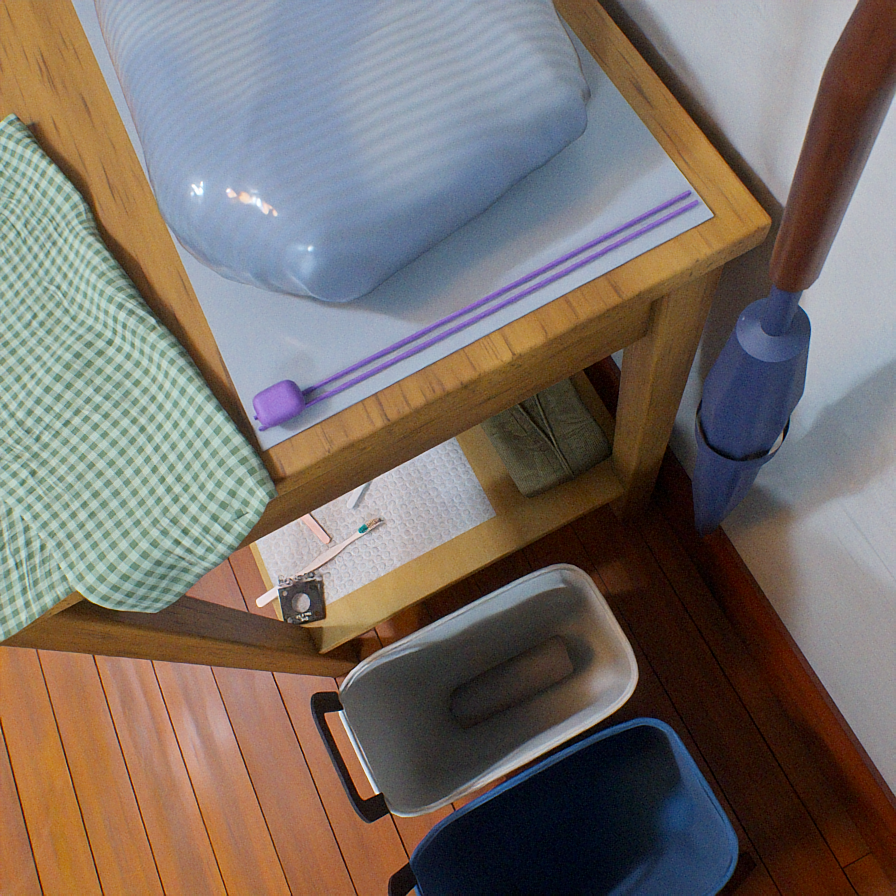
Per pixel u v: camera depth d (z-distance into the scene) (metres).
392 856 1.037
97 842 1.095
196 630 0.656
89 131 0.532
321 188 0.382
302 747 1.098
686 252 0.440
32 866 1.097
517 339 0.437
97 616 0.521
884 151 0.367
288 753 1.098
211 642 0.682
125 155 0.520
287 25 0.407
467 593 1.136
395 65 0.393
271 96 0.393
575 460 0.942
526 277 0.443
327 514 1.014
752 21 0.412
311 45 0.402
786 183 0.456
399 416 0.433
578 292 0.441
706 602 1.086
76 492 0.442
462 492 0.998
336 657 1.022
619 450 0.875
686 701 1.049
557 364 0.539
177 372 0.445
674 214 0.443
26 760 1.147
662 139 0.466
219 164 0.390
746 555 0.909
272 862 1.055
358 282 0.410
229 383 0.453
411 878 0.706
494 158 0.402
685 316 0.537
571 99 0.405
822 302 0.483
